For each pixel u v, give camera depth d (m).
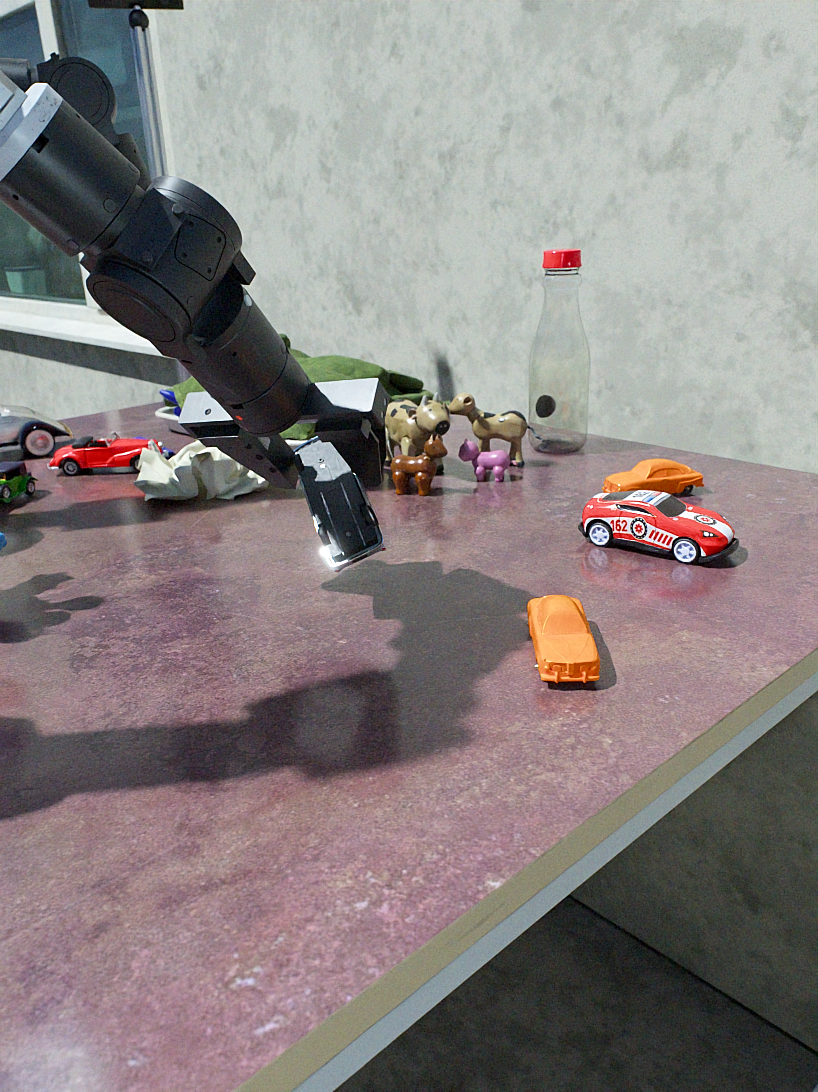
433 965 0.349
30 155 0.410
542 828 0.401
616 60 1.067
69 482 0.976
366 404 0.556
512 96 1.186
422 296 1.409
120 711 0.512
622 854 1.423
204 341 0.498
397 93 1.332
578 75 1.108
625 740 0.464
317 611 0.630
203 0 1.609
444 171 1.306
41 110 0.409
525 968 1.401
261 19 1.509
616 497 0.721
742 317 1.038
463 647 0.569
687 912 1.356
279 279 1.671
